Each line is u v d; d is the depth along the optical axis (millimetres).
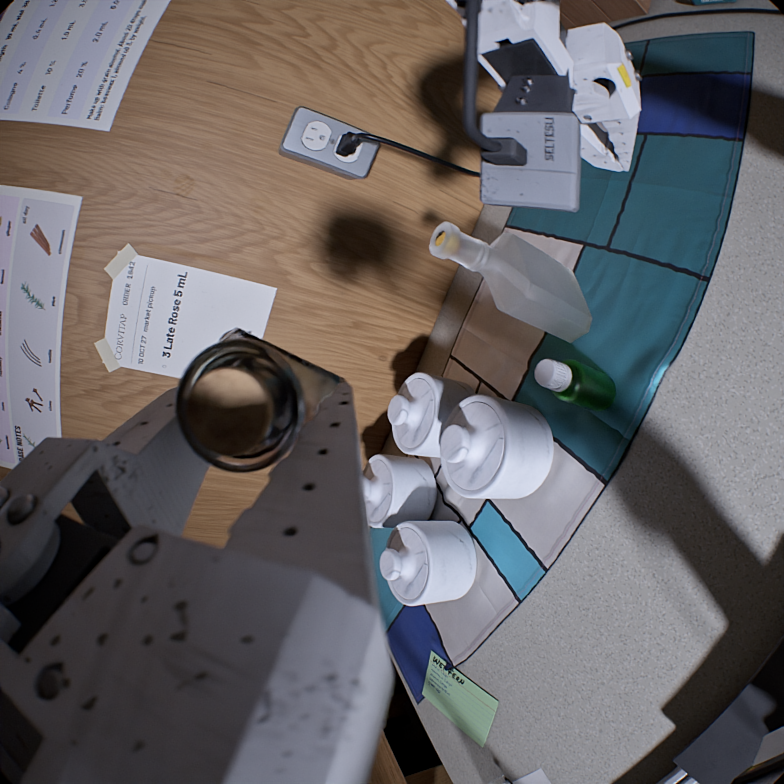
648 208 275
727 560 180
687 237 240
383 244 485
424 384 425
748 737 97
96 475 54
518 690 298
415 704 421
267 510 53
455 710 357
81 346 387
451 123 433
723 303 213
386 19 332
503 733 291
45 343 361
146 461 68
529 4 89
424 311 553
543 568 320
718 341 216
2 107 199
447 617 416
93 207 323
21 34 157
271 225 422
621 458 277
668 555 222
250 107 343
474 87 73
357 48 345
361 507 53
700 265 230
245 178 383
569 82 110
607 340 308
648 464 255
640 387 269
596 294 323
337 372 547
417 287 531
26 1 129
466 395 425
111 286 375
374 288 509
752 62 147
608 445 290
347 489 57
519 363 401
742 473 186
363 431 611
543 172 112
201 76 302
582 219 345
